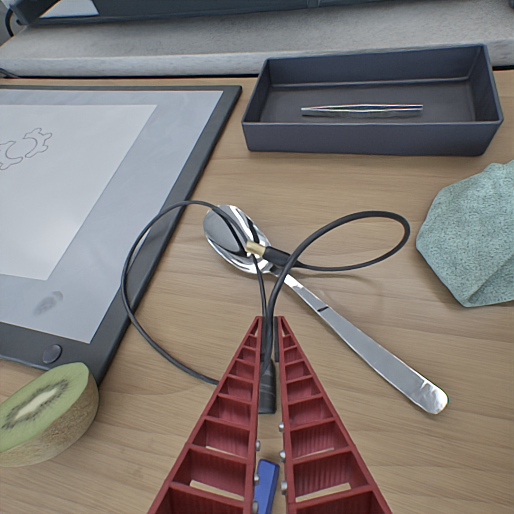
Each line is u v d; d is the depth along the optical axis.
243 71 0.460
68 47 0.541
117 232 0.281
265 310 0.221
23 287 0.265
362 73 0.342
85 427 0.187
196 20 0.520
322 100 0.346
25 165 0.359
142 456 0.190
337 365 0.200
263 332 0.137
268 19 0.480
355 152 0.294
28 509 0.186
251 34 0.463
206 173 0.317
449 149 0.270
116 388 0.215
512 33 0.358
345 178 0.284
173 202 0.291
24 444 0.162
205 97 0.377
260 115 0.346
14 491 0.192
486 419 0.173
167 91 0.399
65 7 0.550
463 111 0.301
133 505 0.178
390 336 0.204
